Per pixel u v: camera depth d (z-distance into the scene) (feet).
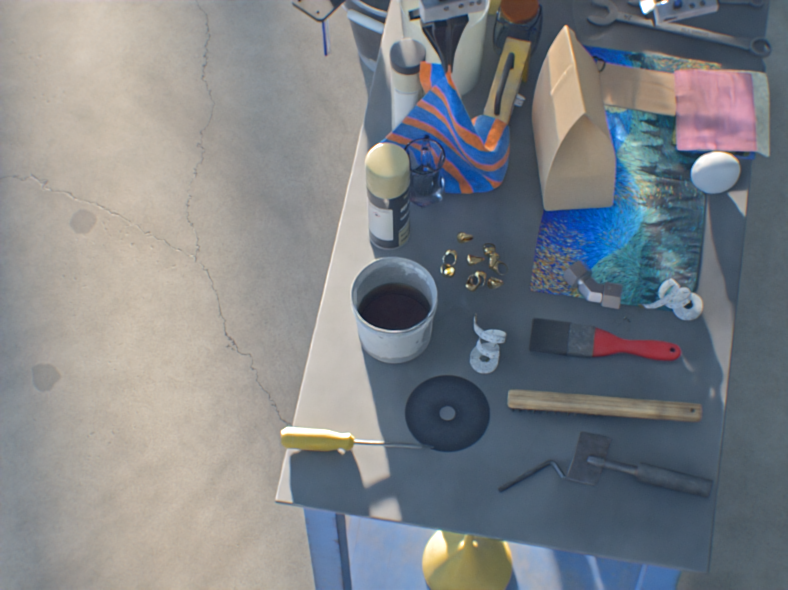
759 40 9.775
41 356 12.042
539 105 9.061
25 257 12.413
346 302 9.059
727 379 8.823
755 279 12.250
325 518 8.885
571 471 8.566
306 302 12.212
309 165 12.744
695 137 9.467
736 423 11.735
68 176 12.728
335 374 8.865
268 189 12.652
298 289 12.262
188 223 12.527
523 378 8.840
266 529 11.425
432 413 8.752
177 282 12.301
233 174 12.717
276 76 13.120
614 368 8.860
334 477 8.601
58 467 11.651
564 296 9.058
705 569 8.353
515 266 9.146
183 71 13.153
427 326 8.706
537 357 8.895
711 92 9.587
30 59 13.224
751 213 12.503
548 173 8.981
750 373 11.908
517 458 8.635
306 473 8.613
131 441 11.733
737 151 9.438
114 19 13.390
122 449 11.706
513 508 8.512
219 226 12.512
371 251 9.200
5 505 11.529
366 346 8.852
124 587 11.252
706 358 8.879
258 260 12.376
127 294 12.261
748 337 12.037
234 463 11.648
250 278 12.308
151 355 12.034
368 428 8.722
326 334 8.973
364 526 10.780
